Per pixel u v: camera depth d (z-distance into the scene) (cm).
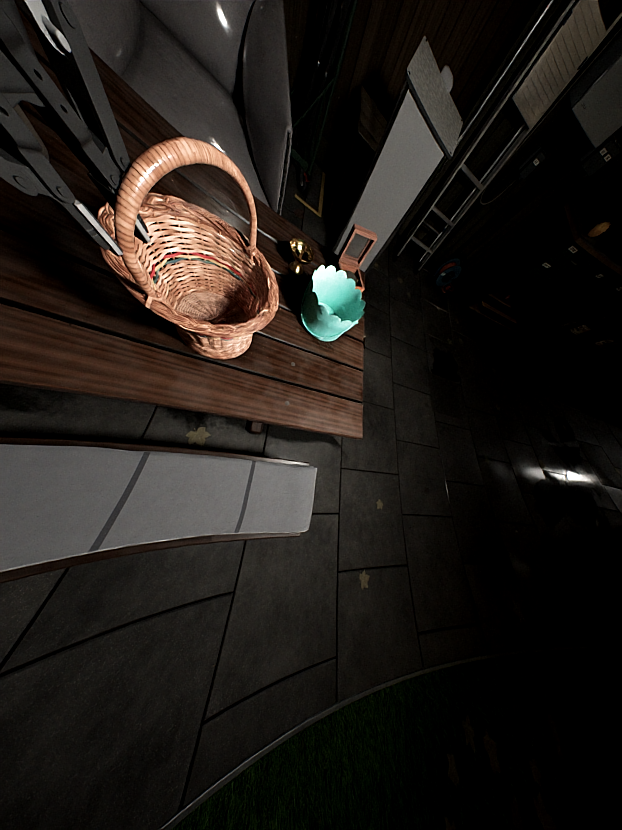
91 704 78.2
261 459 74.1
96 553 53.0
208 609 91.3
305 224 195.2
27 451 52.6
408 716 117.2
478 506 190.6
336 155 222.3
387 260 248.2
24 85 17.5
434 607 140.1
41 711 75.5
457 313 294.6
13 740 73.9
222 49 109.3
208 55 110.2
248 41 103.4
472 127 202.7
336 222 219.9
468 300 298.0
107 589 82.4
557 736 151.7
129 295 43.5
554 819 138.3
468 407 236.9
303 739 98.0
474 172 222.4
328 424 56.0
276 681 96.8
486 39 186.0
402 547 142.0
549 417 314.3
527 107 186.1
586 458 312.8
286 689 97.3
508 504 210.3
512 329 336.2
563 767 147.4
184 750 83.9
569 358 412.9
